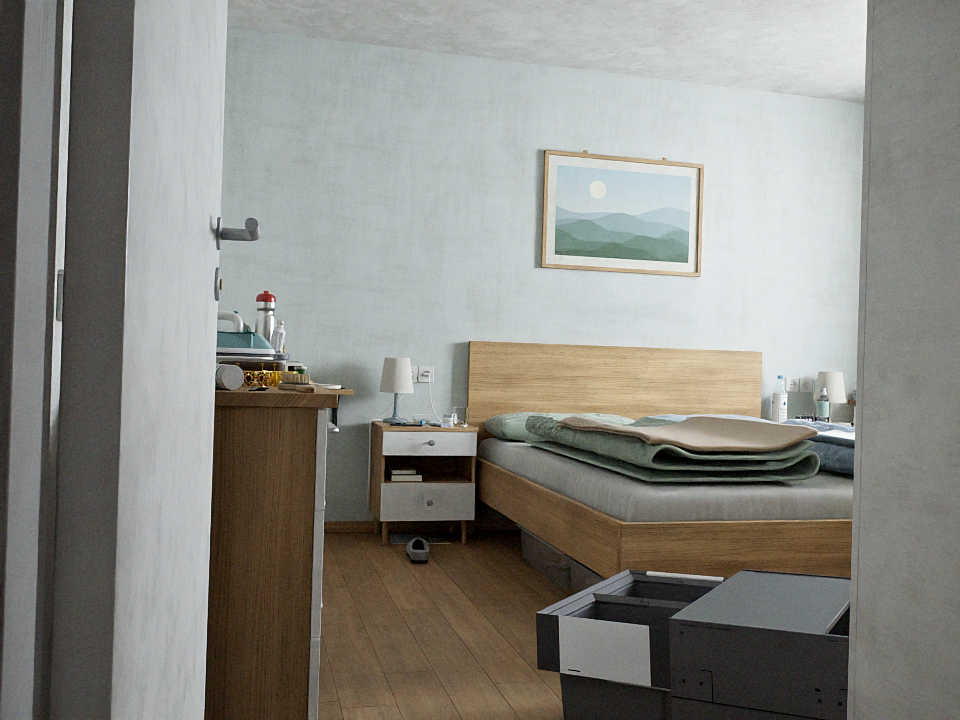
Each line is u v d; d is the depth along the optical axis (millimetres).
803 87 5026
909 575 1298
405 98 4600
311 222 4483
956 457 1219
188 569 1112
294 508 1614
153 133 718
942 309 1253
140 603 729
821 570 2866
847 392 5250
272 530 1604
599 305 4865
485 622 3027
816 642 1702
